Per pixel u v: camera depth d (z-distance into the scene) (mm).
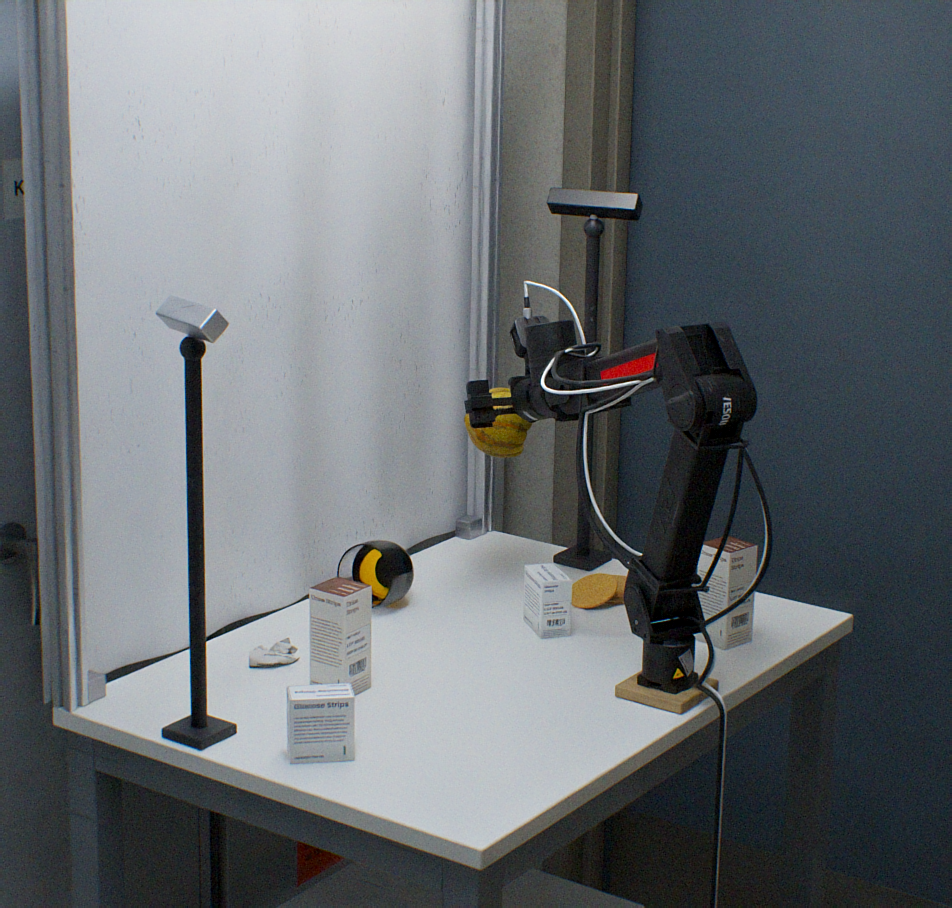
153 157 2443
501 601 2809
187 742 2339
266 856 3143
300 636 2671
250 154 2585
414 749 2345
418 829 2157
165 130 2449
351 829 2224
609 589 2796
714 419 2335
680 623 2512
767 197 3248
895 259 3151
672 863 3614
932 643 3250
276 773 2277
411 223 2879
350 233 2769
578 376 2539
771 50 3192
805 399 3285
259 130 2587
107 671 2541
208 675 2540
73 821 2477
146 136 2429
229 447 2649
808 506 3321
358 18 2706
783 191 3231
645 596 2467
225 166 2551
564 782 2270
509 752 2342
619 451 3499
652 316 3409
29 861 2723
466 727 2406
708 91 3267
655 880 3642
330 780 2263
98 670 2524
